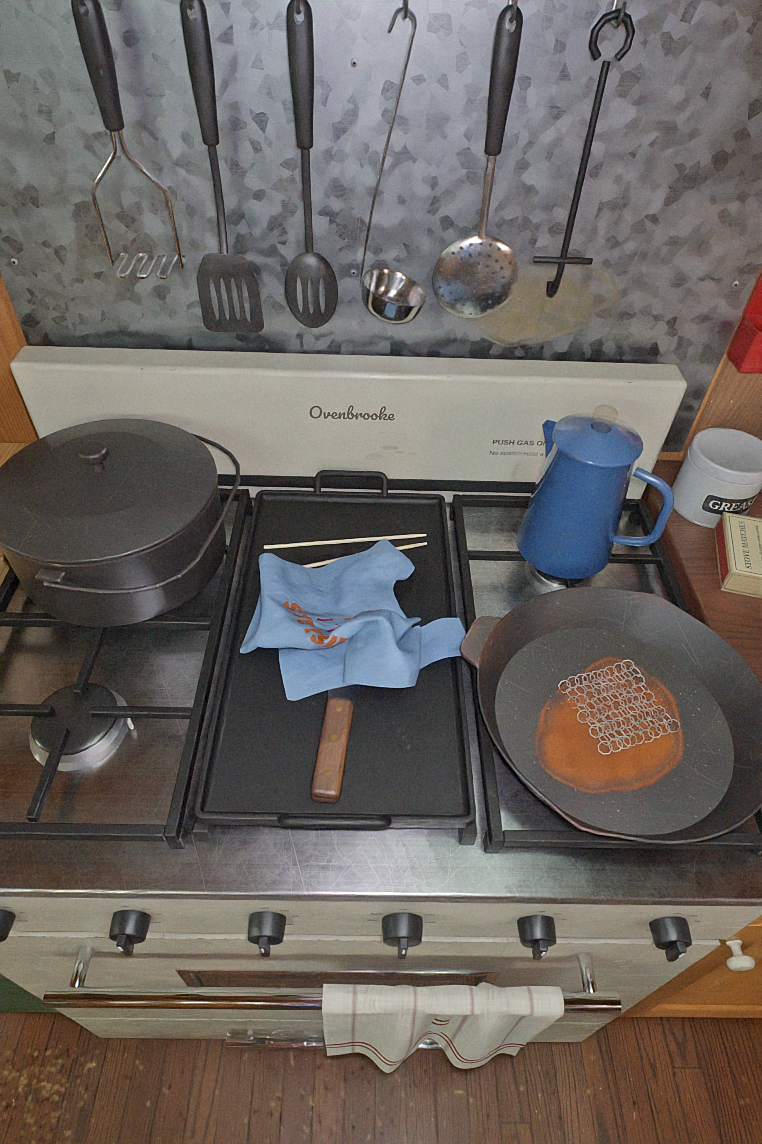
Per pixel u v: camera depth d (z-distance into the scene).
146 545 0.747
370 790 0.690
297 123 0.693
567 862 0.681
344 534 0.951
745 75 0.718
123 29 0.691
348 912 0.706
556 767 0.703
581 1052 1.296
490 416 0.938
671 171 0.785
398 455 0.987
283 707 0.754
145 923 0.701
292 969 0.872
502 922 0.730
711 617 0.860
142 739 0.762
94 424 0.893
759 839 0.663
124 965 0.860
